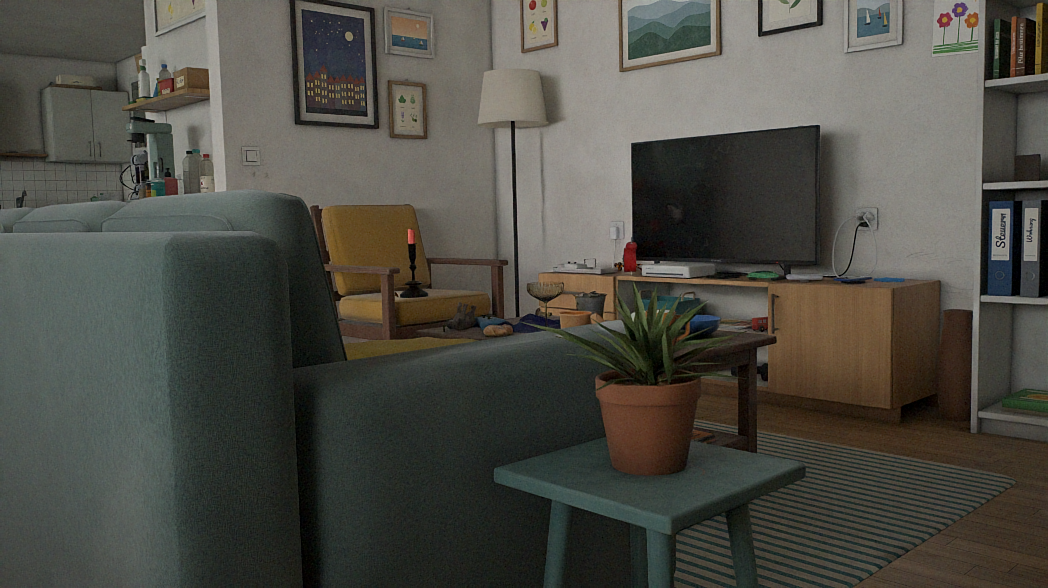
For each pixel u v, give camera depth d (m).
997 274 3.007
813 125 3.562
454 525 1.206
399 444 1.137
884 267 3.625
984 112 2.996
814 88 3.785
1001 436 3.042
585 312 2.464
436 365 1.205
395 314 3.945
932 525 2.197
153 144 4.803
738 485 1.109
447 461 1.193
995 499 2.396
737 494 1.088
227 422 0.977
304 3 4.378
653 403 1.130
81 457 1.135
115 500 1.053
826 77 3.743
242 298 0.983
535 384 1.299
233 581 0.991
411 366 1.184
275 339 1.014
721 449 1.277
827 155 3.766
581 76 4.740
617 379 1.138
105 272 1.018
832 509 2.331
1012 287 2.985
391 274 3.875
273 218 1.196
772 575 1.921
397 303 3.945
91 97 9.100
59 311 1.155
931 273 3.490
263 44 4.251
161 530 0.972
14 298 1.308
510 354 1.293
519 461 1.241
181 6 4.849
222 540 0.980
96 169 9.488
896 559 2.006
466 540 1.222
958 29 3.347
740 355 2.464
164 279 0.932
